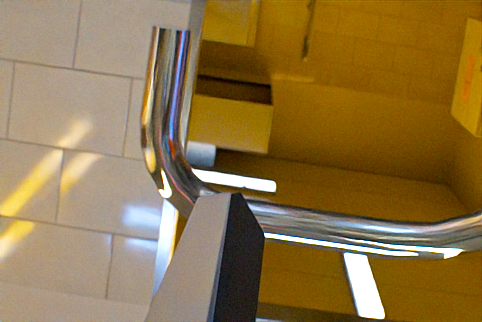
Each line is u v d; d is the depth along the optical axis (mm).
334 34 7022
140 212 2462
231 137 6239
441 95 7101
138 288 2508
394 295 4650
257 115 6203
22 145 2429
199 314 152
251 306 165
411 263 5193
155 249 2483
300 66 7078
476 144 6558
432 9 6959
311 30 7016
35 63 2384
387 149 7202
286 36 7030
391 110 7135
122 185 2447
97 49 2370
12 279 2512
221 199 170
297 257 5010
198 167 6590
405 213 6216
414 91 7099
